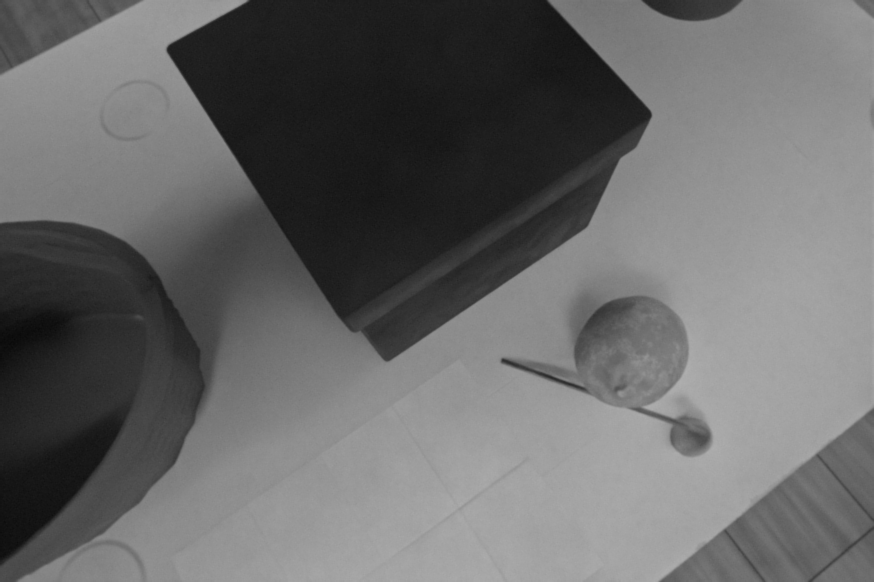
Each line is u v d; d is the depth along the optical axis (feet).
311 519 1.404
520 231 1.249
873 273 1.545
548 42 1.146
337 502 1.414
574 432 1.448
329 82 1.132
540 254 1.530
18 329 1.508
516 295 1.555
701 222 1.602
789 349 1.492
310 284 1.580
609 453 1.430
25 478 1.432
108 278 1.356
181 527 1.407
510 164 1.069
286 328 1.546
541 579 1.351
